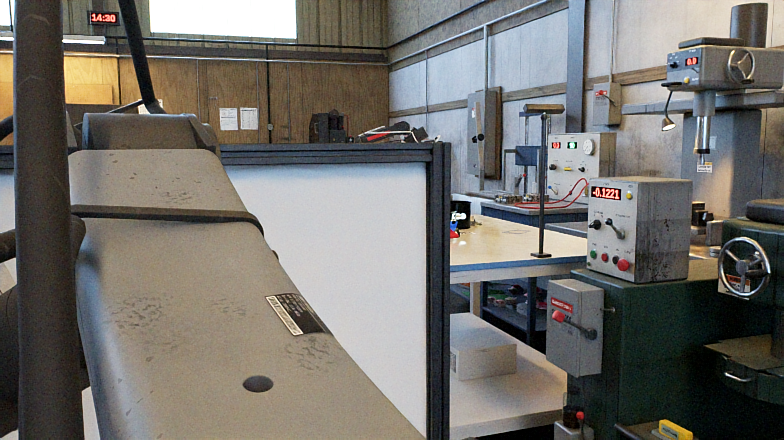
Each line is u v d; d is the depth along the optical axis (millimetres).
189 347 152
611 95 4099
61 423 83
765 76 2806
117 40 7580
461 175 6588
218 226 210
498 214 4150
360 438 128
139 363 144
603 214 2005
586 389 2052
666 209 1879
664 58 3743
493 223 3500
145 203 212
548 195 4217
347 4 8659
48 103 98
